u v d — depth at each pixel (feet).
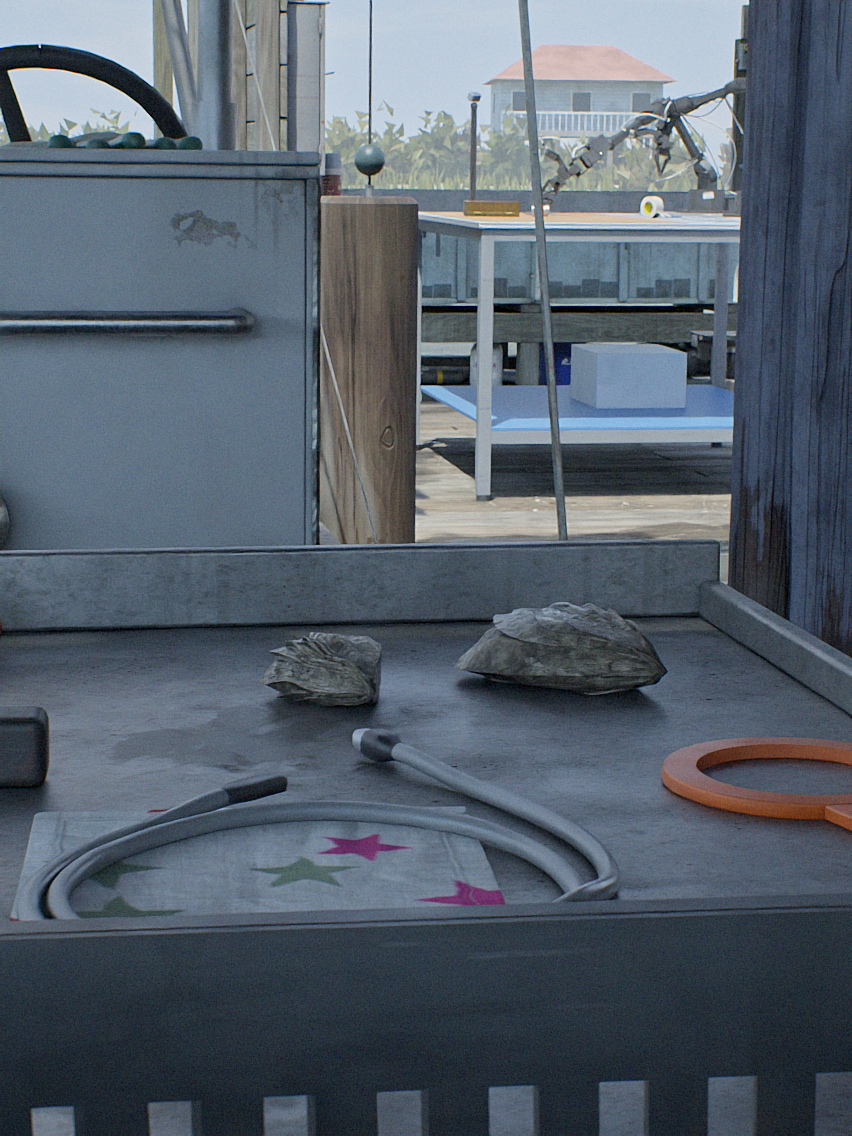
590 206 35.556
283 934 1.560
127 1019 1.550
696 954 1.602
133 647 3.735
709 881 2.554
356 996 1.571
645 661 3.417
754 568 7.471
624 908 1.612
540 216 6.464
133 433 6.969
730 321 36.297
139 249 6.882
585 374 26.430
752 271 7.382
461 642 3.804
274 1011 1.564
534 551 3.968
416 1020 1.578
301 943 1.562
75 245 6.848
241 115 23.879
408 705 3.360
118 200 6.848
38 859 2.593
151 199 6.864
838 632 7.363
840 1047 1.623
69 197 6.822
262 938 1.558
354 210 13.064
